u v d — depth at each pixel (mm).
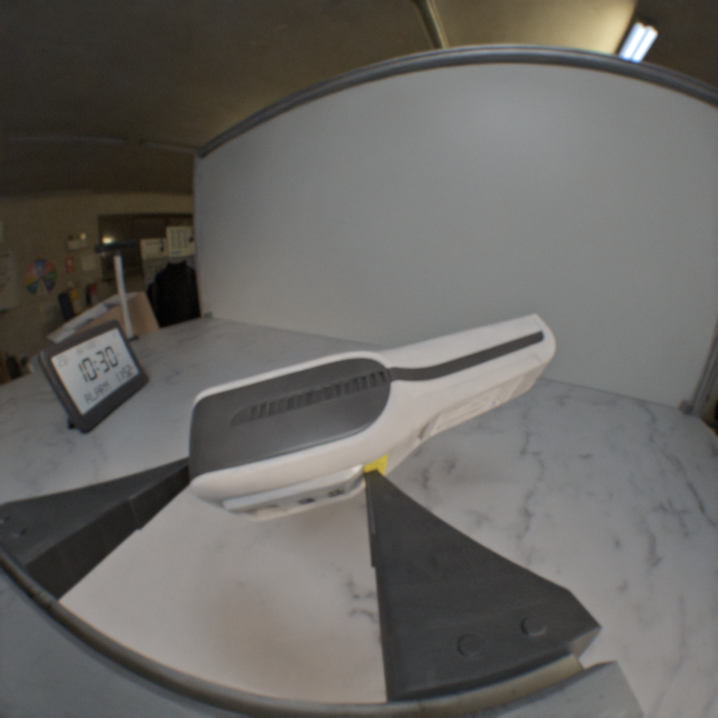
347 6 609
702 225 204
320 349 689
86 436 285
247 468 84
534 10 389
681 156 177
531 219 429
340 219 649
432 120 443
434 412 114
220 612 127
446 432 357
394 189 552
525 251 459
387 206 576
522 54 258
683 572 77
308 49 963
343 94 504
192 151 2112
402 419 101
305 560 183
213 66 954
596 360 439
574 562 146
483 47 286
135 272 3172
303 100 551
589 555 147
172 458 282
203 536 190
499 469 279
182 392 449
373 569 176
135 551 154
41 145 824
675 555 97
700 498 133
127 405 386
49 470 199
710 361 255
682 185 204
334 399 103
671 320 312
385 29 787
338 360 117
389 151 520
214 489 82
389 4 585
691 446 221
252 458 86
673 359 326
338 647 114
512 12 458
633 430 303
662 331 331
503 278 503
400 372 112
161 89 1004
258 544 193
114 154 1637
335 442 91
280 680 87
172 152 2094
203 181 877
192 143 2025
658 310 327
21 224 1424
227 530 201
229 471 83
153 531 180
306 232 714
